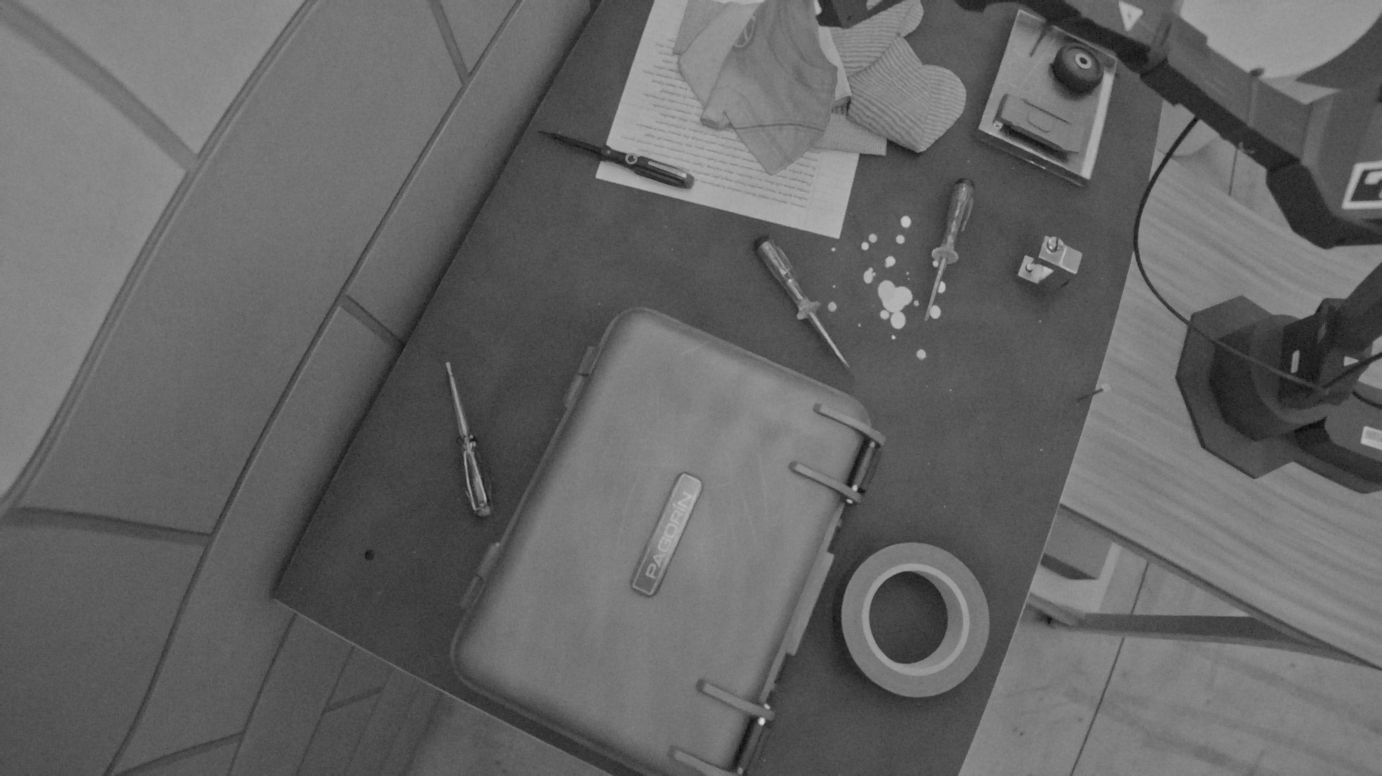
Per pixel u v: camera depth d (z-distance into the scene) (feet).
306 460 2.050
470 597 1.833
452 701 4.810
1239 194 5.641
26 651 1.259
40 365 1.056
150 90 1.046
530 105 2.448
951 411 2.213
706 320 2.272
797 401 1.829
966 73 2.464
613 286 2.295
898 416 2.209
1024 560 2.119
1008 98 2.389
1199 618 3.295
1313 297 2.744
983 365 2.243
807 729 2.021
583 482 1.784
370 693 3.405
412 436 2.193
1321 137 1.462
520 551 1.751
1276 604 2.478
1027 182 2.376
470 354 2.247
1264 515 2.551
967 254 2.321
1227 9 4.647
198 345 1.443
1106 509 2.561
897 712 2.030
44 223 0.973
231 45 1.169
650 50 2.474
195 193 1.259
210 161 1.260
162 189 1.171
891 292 2.292
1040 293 2.294
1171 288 2.742
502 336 2.260
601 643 1.705
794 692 2.042
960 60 2.476
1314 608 2.475
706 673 1.692
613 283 2.297
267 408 1.774
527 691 1.685
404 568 2.111
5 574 1.152
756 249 2.281
